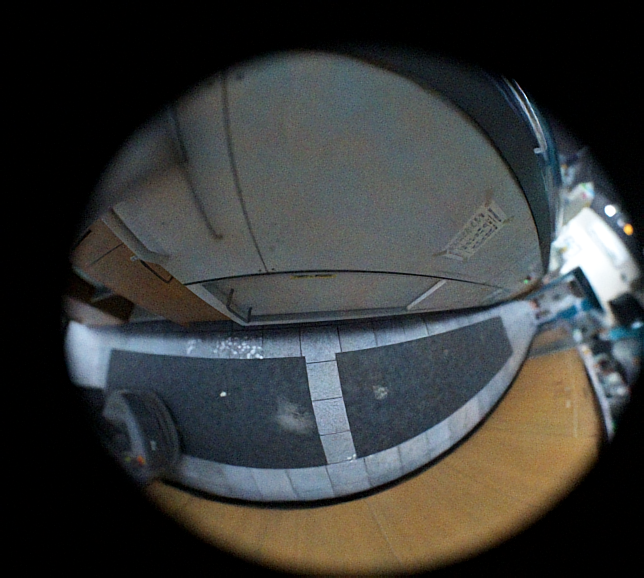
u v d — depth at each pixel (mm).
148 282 125
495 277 456
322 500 210
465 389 694
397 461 406
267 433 373
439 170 98
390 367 675
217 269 193
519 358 1073
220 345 498
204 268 175
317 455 372
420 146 71
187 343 421
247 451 285
